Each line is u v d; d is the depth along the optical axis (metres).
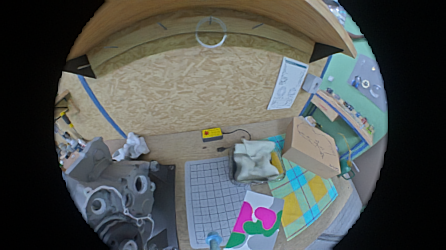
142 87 0.240
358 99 0.517
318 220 0.123
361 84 0.412
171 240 0.122
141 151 0.306
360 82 0.420
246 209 0.207
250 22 0.156
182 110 0.348
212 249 0.058
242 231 0.158
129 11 0.053
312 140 0.285
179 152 0.351
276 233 0.139
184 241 0.130
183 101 0.321
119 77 0.185
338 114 0.701
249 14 0.149
